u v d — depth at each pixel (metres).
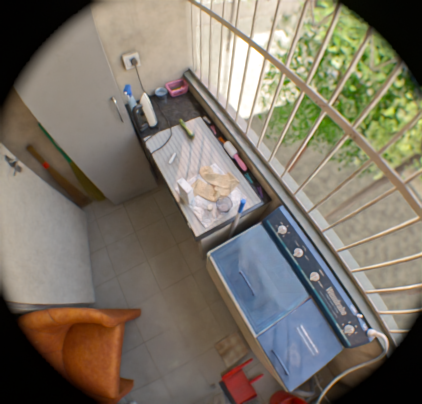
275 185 1.090
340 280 0.898
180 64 1.392
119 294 1.663
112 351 1.132
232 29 0.852
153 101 1.457
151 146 1.267
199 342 1.548
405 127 0.456
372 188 5.347
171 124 1.368
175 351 1.510
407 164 4.160
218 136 1.344
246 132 1.184
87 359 1.089
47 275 1.124
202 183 1.167
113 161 1.444
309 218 1.007
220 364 1.486
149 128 1.344
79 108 0.993
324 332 0.913
